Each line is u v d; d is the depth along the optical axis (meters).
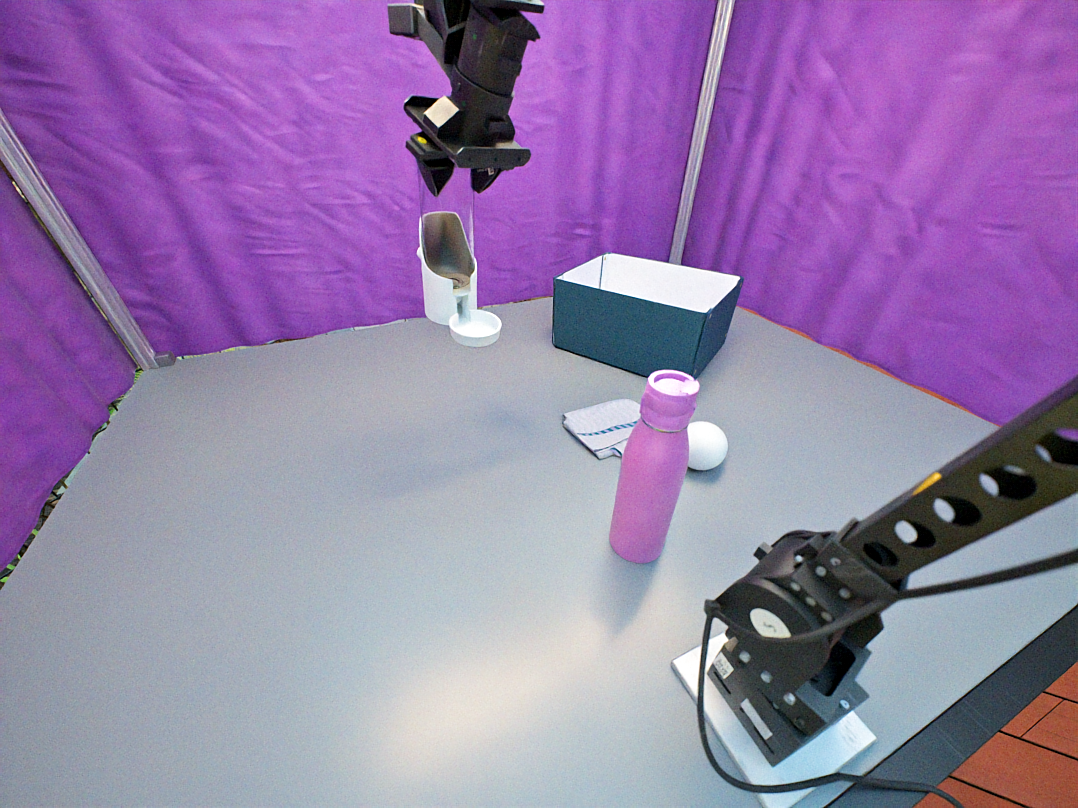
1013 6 0.638
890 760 0.374
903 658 0.440
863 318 0.941
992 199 0.706
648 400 0.410
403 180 0.970
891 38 0.771
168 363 0.953
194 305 0.941
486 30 0.356
